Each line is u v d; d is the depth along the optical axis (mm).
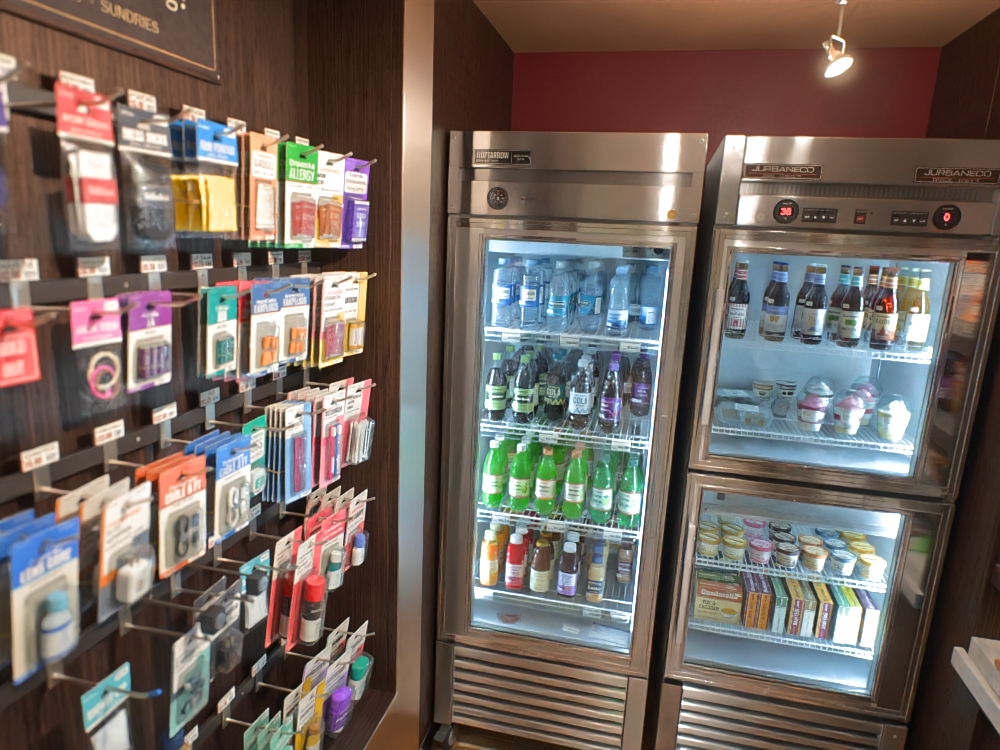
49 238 962
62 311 883
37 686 1015
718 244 1831
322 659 1683
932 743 1895
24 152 913
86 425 1058
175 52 1151
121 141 906
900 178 1701
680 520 2088
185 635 1094
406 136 1583
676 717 2164
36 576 808
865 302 2051
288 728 1468
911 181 1697
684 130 2576
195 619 1213
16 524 847
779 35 2286
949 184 1679
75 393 1032
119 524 922
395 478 1765
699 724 2180
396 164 1588
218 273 1299
